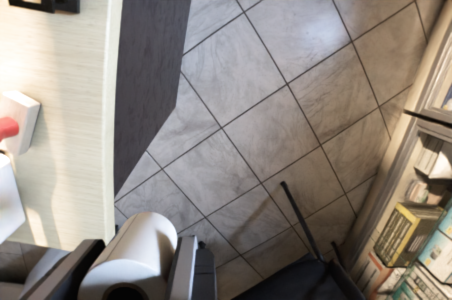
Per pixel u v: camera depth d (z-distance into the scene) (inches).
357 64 36.80
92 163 8.83
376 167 44.50
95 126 8.31
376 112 40.18
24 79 7.45
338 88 38.13
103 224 9.93
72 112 8.04
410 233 38.81
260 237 48.59
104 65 7.57
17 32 6.88
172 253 3.73
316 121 40.03
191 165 41.37
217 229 46.98
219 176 42.56
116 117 11.65
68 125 8.20
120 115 12.21
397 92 39.04
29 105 7.11
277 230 48.23
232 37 34.15
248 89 37.23
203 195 43.78
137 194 42.75
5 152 8.36
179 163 41.06
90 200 9.44
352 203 47.30
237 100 37.76
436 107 34.30
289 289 28.42
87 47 7.28
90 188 9.23
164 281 2.74
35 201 9.27
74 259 2.95
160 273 2.76
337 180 44.84
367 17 34.07
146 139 19.68
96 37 7.20
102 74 7.66
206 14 32.66
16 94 7.16
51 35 7.02
